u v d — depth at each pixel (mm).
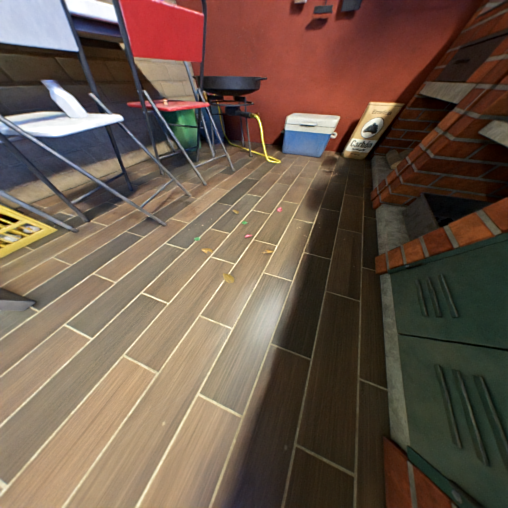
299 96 1297
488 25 627
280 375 389
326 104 1287
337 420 339
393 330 430
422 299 374
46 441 315
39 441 315
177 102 834
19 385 370
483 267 296
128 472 292
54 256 632
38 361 402
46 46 381
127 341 434
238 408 350
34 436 319
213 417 340
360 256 654
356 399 362
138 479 287
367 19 904
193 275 581
